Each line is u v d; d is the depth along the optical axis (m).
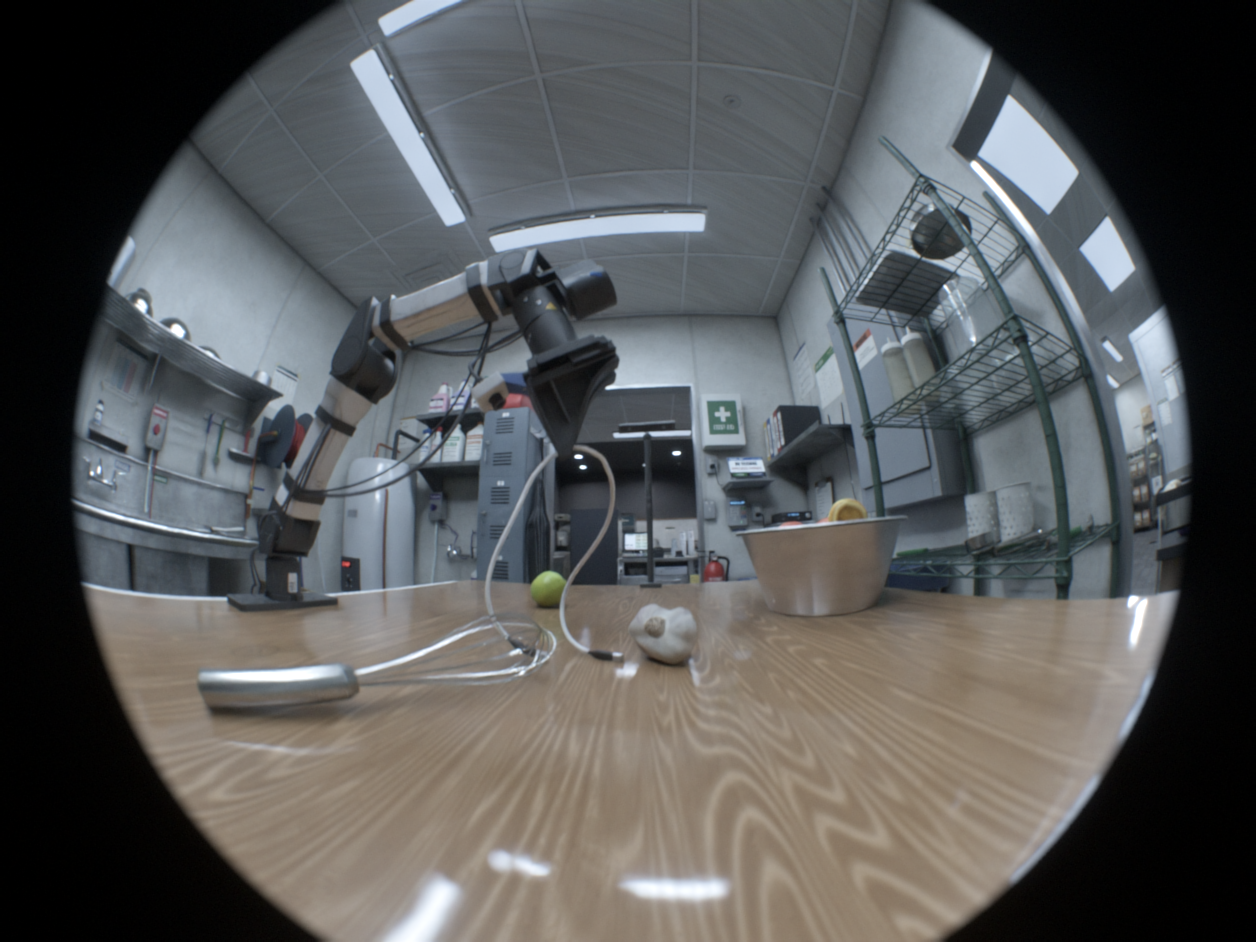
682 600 0.682
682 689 0.234
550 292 0.373
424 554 2.301
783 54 0.513
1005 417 0.574
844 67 0.468
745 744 0.145
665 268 2.033
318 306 1.555
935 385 0.499
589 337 0.343
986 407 0.600
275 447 1.213
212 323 0.707
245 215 0.627
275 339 1.239
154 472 0.415
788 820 0.077
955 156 0.383
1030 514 0.438
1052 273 0.259
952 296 0.707
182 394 0.594
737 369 2.409
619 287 2.225
